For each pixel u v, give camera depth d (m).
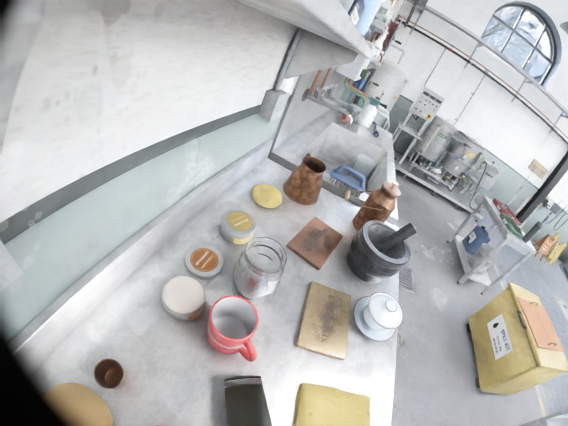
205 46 0.325
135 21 0.188
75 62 0.147
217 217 0.589
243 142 0.692
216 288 0.435
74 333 0.221
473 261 2.291
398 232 0.646
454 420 0.970
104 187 0.258
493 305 1.574
